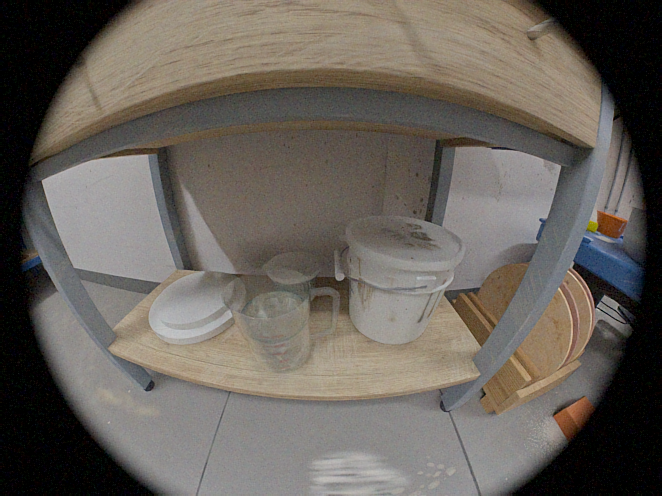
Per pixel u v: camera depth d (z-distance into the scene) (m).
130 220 0.512
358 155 0.462
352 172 0.480
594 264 0.274
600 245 0.288
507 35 0.068
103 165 0.421
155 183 0.418
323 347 0.326
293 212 0.521
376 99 0.112
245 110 0.112
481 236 0.560
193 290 0.391
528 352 0.280
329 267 0.595
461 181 0.487
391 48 0.081
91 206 0.478
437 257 0.250
